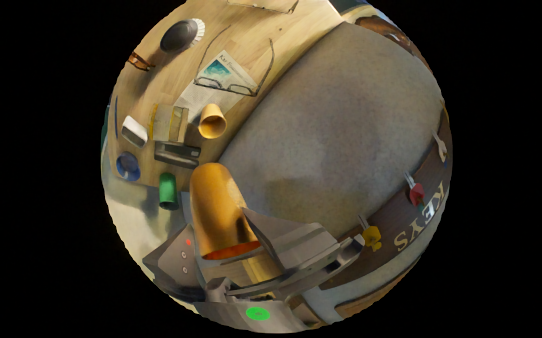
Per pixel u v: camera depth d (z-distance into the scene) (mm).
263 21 200
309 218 226
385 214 135
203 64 227
